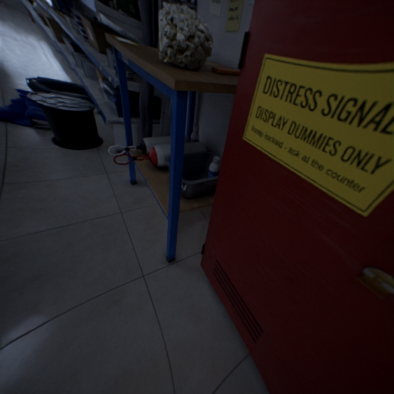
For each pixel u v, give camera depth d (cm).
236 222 60.4
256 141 46.9
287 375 55.8
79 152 166.5
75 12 237.8
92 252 98.1
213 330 80.2
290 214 43.0
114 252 99.7
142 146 117.1
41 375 70.3
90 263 93.8
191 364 72.2
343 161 32.4
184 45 63.5
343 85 30.8
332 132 32.9
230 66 104.2
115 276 90.6
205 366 72.4
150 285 89.7
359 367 39.6
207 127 133.4
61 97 169.1
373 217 30.9
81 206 120.3
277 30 38.1
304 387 51.8
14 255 94.7
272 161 44.2
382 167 28.9
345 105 31.0
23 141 164.9
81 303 81.6
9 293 84.4
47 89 239.6
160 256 101.8
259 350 64.2
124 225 113.8
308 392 51.2
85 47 220.4
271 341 58.1
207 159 113.6
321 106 33.6
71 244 100.1
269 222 48.7
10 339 75.8
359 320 36.7
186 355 73.5
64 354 72.3
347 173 32.3
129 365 70.6
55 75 314.7
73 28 281.2
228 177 59.2
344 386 43.2
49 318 78.4
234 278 68.1
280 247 47.5
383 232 30.5
